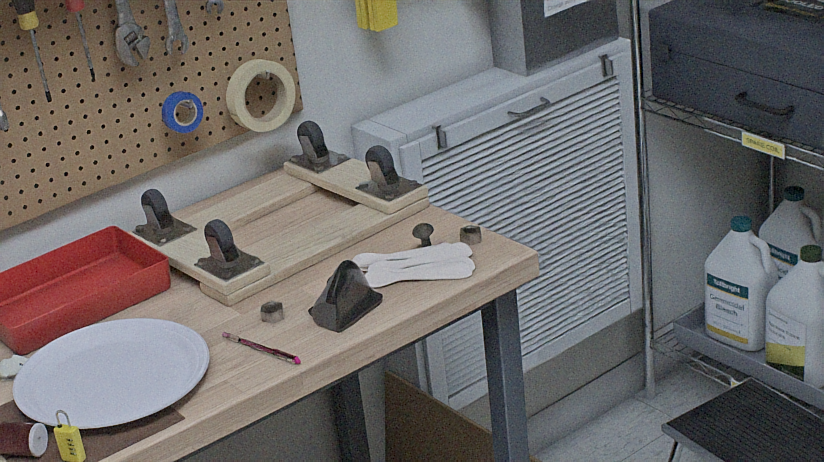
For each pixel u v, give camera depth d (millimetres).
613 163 2703
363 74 2456
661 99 2913
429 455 2603
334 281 1891
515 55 2554
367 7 2338
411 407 2616
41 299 2104
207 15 2223
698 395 3103
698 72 2660
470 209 2526
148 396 1823
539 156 2585
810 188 3111
